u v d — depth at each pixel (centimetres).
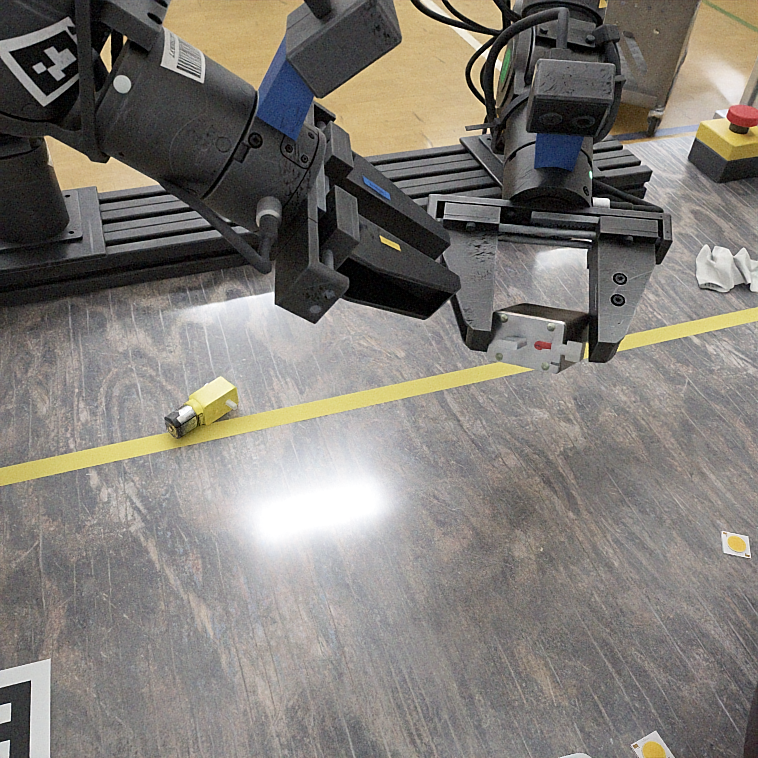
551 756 43.7
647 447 61.4
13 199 66.2
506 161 47.8
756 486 59.0
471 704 45.7
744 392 66.6
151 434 60.0
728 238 84.7
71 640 47.5
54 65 27.6
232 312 71.4
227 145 30.5
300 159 32.1
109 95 28.3
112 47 32.5
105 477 56.8
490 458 59.9
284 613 49.5
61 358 65.8
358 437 60.8
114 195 77.9
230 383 61.5
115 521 54.0
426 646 48.3
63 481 56.3
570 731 44.8
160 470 57.5
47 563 51.3
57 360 65.6
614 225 43.7
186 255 74.2
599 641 49.0
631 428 62.9
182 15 345.1
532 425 62.6
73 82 29.0
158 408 62.1
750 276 76.9
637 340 71.1
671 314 74.2
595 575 52.6
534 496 57.3
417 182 82.5
